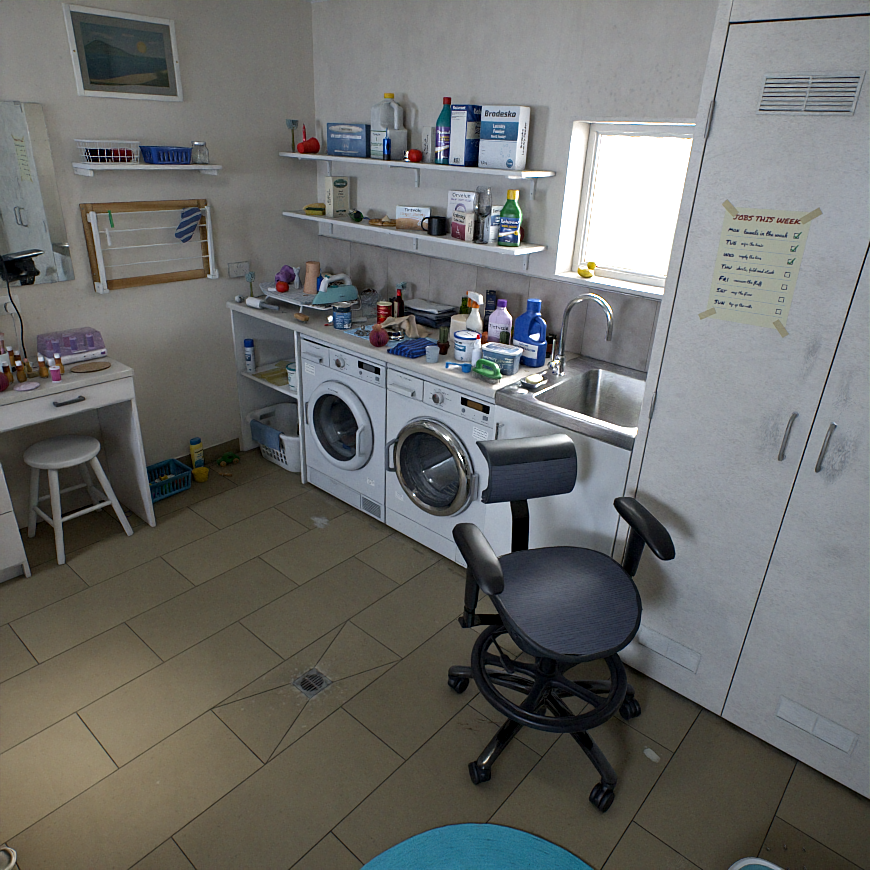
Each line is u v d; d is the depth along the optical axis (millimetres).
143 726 2055
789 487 1813
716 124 1669
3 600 2561
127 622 2479
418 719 2127
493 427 2468
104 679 2221
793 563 1867
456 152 2719
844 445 1690
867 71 1440
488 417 2510
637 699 2246
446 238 2874
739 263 1728
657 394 1992
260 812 1814
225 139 3180
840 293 1597
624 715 2156
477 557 1721
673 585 2151
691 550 2070
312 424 3241
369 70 3181
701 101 1673
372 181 3382
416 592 2720
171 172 3032
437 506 2807
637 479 2120
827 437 1673
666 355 1936
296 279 3408
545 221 2788
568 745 2061
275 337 3748
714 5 2147
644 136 2548
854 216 1533
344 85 3316
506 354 2521
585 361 2779
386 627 2518
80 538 2963
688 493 2019
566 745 2061
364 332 2998
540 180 2747
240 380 3656
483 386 2445
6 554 2580
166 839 1735
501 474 1948
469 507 2731
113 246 2937
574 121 2572
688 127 2422
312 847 1733
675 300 1871
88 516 3130
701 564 2061
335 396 3244
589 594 1856
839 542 1768
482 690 1918
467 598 1839
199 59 2971
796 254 1634
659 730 2130
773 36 1535
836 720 1918
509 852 1735
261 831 1765
